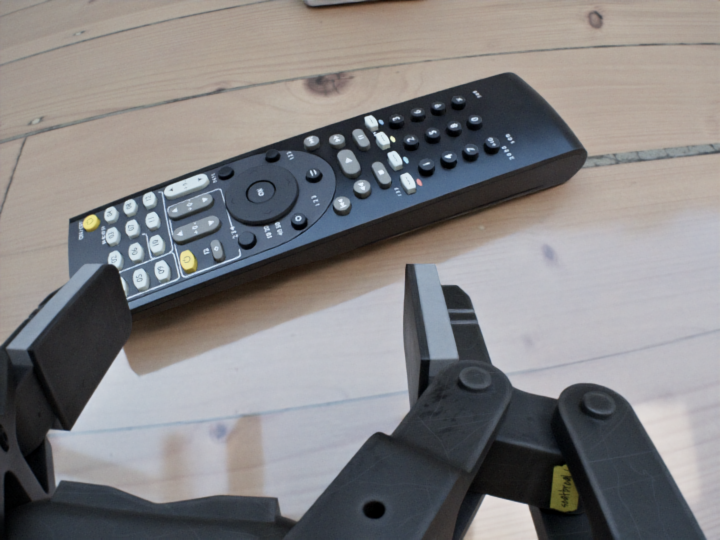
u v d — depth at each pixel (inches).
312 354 7.05
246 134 9.51
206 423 6.60
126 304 4.78
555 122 7.73
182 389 6.88
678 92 9.57
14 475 2.43
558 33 10.77
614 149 8.76
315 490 6.07
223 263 6.72
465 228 8.02
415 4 11.65
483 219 8.09
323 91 10.03
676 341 6.75
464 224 8.06
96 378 4.15
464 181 7.22
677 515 2.06
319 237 6.87
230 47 11.16
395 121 7.74
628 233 7.78
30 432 3.25
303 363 6.99
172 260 6.76
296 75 10.38
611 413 2.62
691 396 6.31
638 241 7.68
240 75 10.54
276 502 2.31
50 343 3.48
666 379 6.47
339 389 6.76
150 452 6.42
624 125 9.08
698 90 9.60
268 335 7.25
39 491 2.78
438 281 4.11
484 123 7.76
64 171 9.41
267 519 2.22
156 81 10.71
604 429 2.58
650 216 7.93
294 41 11.08
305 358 7.03
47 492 2.98
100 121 10.14
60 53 11.91
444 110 7.92
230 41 11.30
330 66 10.47
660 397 6.35
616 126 9.07
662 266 7.41
